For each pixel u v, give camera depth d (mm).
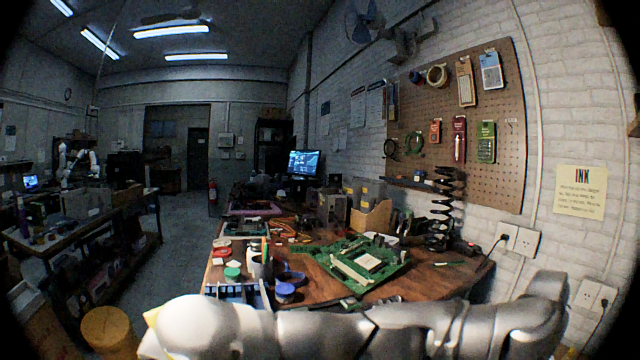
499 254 511
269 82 3961
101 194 1082
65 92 1615
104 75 2597
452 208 637
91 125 2683
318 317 161
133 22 1505
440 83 698
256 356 115
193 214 3876
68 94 1728
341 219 951
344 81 1692
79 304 547
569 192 277
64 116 1745
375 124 1289
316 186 1868
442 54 737
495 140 540
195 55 2867
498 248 520
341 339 147
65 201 766
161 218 3345
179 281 1648
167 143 5630
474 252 574
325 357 131
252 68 3748
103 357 341
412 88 930
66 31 795
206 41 2561
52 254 416
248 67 3720
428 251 667
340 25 1717
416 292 436
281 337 133
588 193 208
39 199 943
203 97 3574
